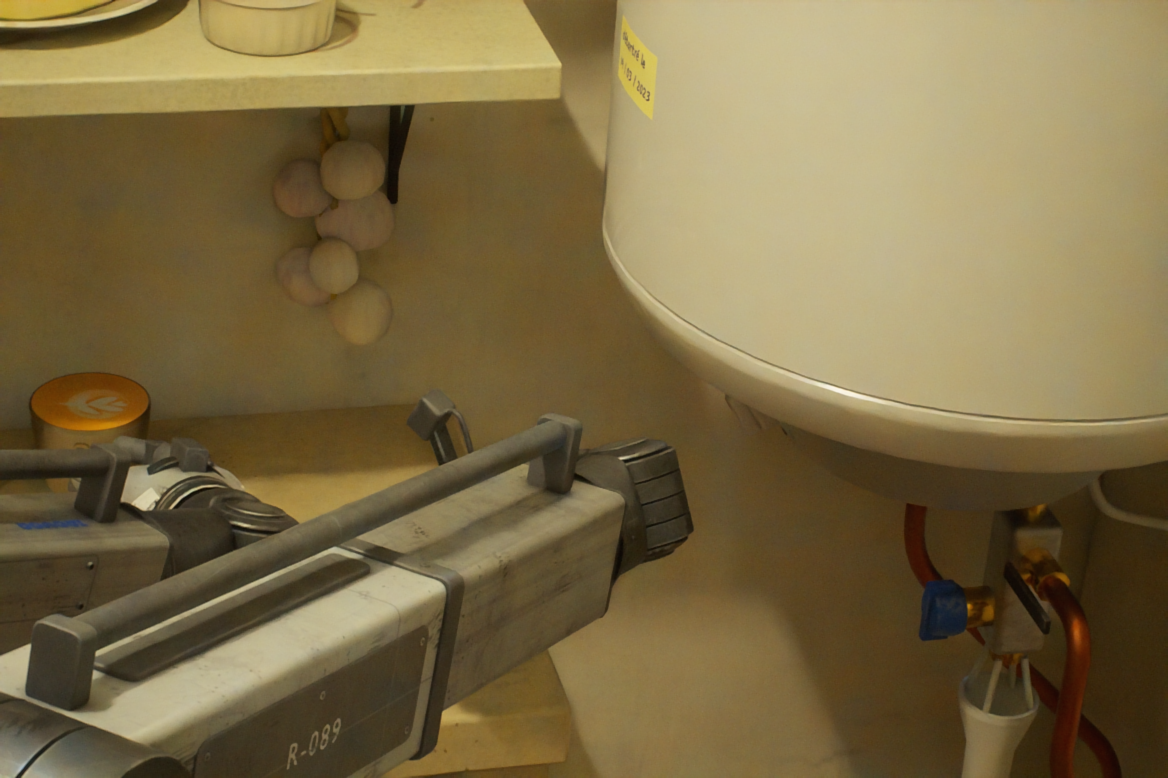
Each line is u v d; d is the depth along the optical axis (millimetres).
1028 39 1446
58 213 1892
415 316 2004
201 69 1585
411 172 1946
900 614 2259
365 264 1973
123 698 1010
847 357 1562
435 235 1976
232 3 1590
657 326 1669
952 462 1592
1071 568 2282
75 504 1417
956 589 1792
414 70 1610
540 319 2033
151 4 1669
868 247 1526
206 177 1907
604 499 1401
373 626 1142
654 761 2269
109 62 1584
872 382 1563
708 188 1582
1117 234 1503
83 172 1882
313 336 1991
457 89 1623
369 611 1151
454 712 1694
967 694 1862
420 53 1631
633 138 1651
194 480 1599
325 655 1104
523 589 1312
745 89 1535
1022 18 1440
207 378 1985
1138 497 2172
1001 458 1582
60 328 1936
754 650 2238
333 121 1853
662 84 1600
